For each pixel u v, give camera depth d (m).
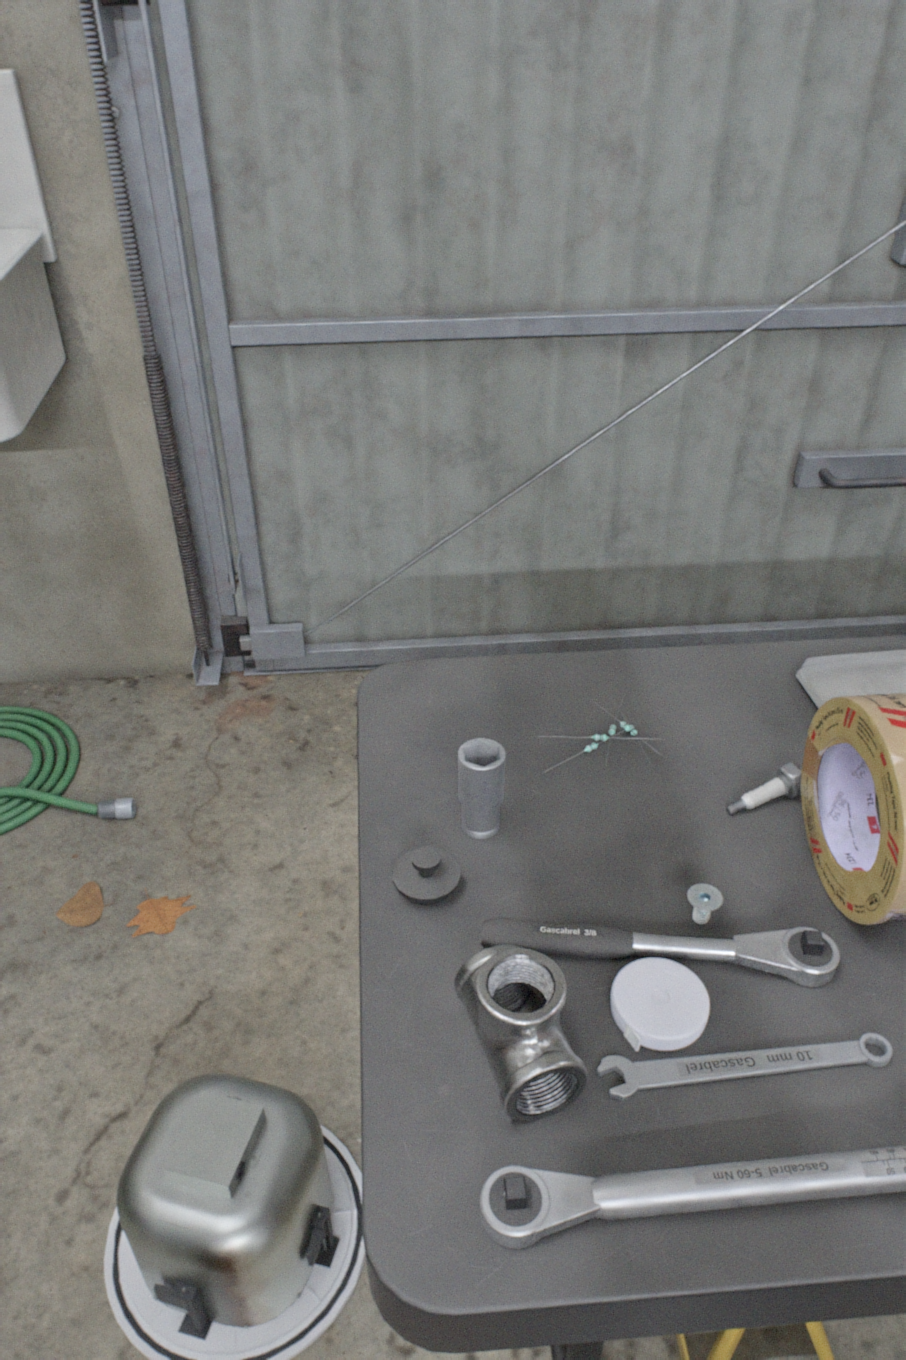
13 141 1.449
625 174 1.557
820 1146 0.501
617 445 1.816
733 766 0.719
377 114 1.485
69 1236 1.186
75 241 1.551
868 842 0.623
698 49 1.468
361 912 0.618
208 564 1.896
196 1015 1.420
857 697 0.584
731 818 0.679
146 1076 1.346
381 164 1.525
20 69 1.414
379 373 1.715
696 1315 0.462
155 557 1.884
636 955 0.587
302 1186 1.066
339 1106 1.312
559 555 1.955
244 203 1.543
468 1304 0.445
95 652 1.999
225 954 1.501
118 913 1.563
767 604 2.060
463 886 0.633
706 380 1.767
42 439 1.733
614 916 0.614
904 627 2.074
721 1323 0.470
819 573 2.012
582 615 2.043
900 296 1.705
